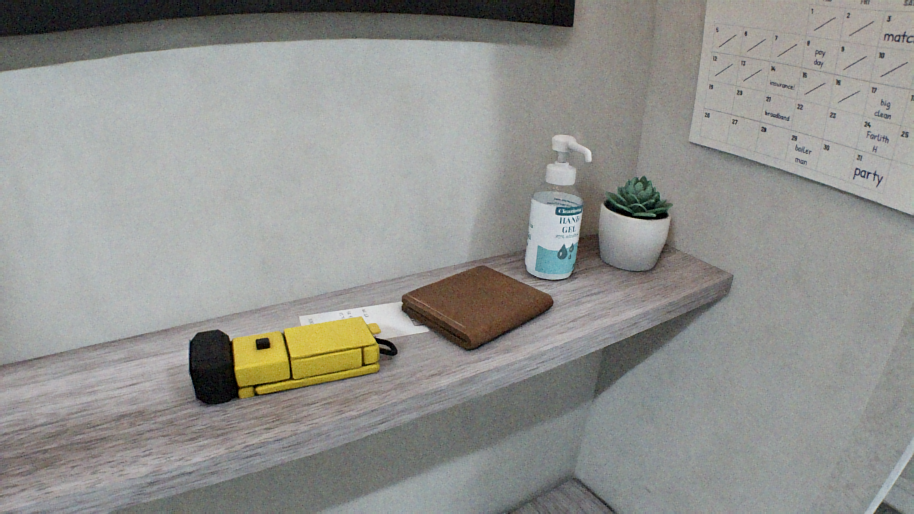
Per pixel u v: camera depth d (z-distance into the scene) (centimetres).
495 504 82.3
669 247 65.7
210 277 43.4
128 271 39.1
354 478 62.3
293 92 41.4
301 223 46.4
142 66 33.9
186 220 40.5
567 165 51.5
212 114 38.4
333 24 40.8
